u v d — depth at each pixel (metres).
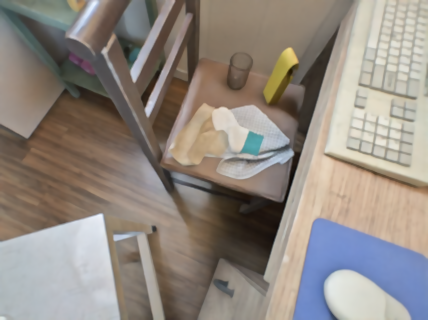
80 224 0.457
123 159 1.126
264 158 0.642
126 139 1.158
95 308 0.414
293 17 0.740
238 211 1.076
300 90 0.748
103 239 0.451
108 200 1.063
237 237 1.043
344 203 0.343
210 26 0.899
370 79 0.387
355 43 0.421
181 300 0.953
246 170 0.648
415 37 0.413
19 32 0.823
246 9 0.779
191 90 0.729
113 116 1.194
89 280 0.428
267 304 0.305
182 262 0.998
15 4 0.651
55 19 0.639
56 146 1.130
